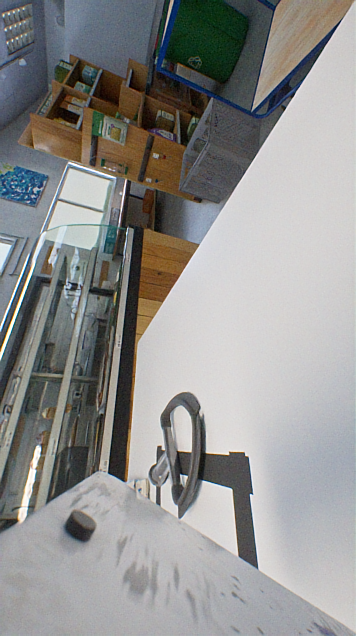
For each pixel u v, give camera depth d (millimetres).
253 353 213
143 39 2753
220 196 2208
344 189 154
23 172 4666
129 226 1336
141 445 509
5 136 5010
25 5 4616
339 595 118
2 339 1231
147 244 1324
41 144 2223
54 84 2406
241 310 242
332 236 157
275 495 165
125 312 1070
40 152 5148
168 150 2285
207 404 275
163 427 349
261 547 168
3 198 4242
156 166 2413
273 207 221
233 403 228
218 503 224
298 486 150
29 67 5327
